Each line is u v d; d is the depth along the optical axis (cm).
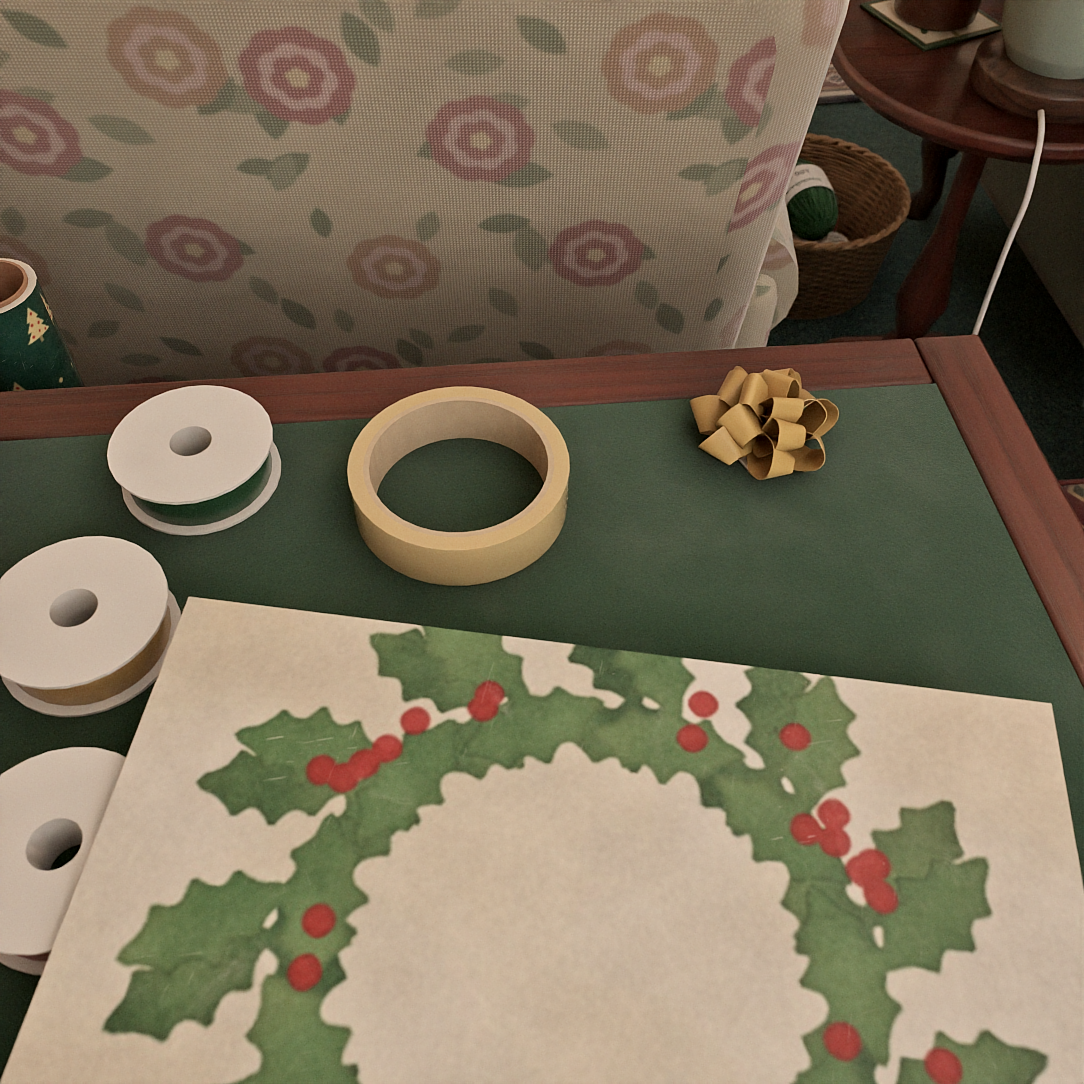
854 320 160.4
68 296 75.0
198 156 63.6
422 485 47.1
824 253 148.9
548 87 58.9
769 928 32.5
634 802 34.9
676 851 33.9
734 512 46.2
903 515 46.2
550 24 55.4
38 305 53.5
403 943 32.1
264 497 46.3
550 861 33.7
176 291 74.4
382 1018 30.9
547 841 34.1
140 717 39.7
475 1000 31.2
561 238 69.4
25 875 33.6
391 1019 30.8
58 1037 30.4
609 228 68.5
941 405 50.5
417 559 42.6
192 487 43.9
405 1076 30.0
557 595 43.4
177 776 35.1
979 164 106.4
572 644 38.4
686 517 46.0
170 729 36.1
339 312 76.3
